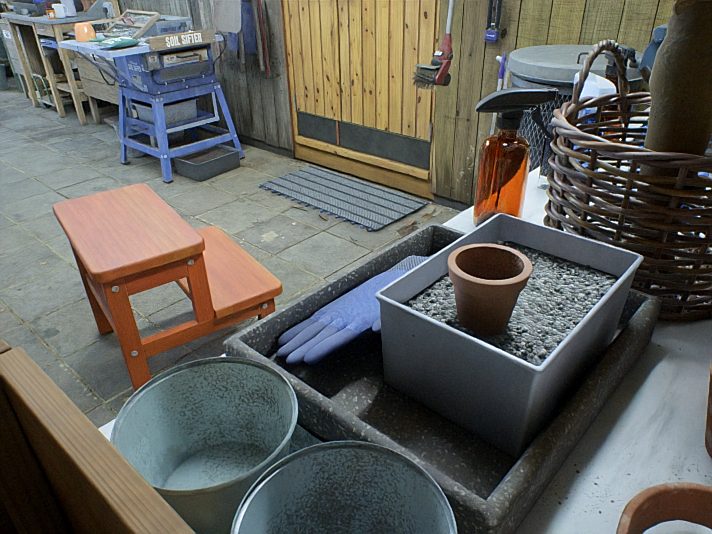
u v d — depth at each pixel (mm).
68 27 4544
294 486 382
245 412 482
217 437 491
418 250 738
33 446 334
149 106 3792
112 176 3781
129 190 2059
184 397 466
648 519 407
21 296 2491
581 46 2244
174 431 466
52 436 267
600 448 489
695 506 407
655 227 586
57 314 2362
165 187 3586
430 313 504
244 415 483
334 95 3491
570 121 734
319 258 2731
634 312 601
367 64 3233
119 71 3355
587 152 782
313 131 3784
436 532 351
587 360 523
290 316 586
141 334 2226
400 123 3240
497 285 431
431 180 3224
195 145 3733
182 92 3585
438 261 551
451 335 443
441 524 345
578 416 452
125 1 4685
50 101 5202
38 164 4025
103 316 2211
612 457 480
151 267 1622
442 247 751
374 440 430
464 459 460
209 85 3716
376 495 394
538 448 418
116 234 1744
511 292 439
